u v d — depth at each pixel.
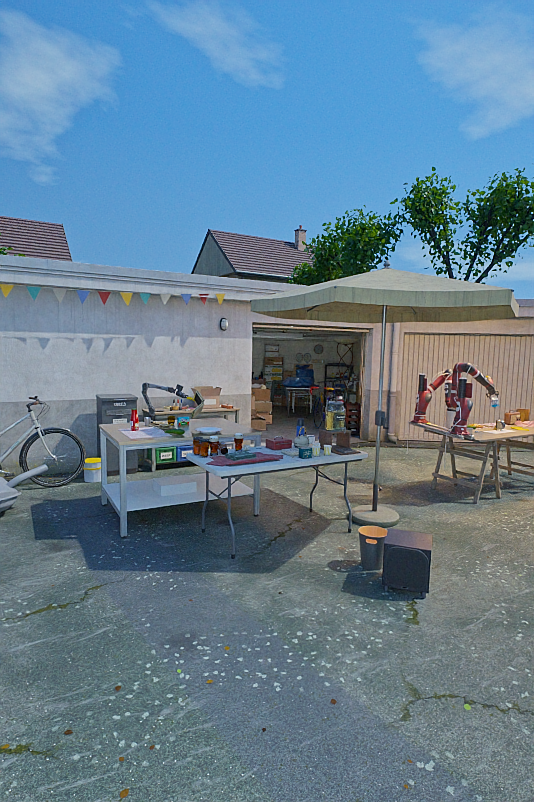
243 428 4.836
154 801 1.753
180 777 1.853
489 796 1.799
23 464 5.388
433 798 1.786
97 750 1.969
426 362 8.745
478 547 4.104
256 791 1.800
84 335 6.166
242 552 3.908
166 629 2.822
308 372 12.421
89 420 6.316
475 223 18.633
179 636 2.756
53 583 3.339
